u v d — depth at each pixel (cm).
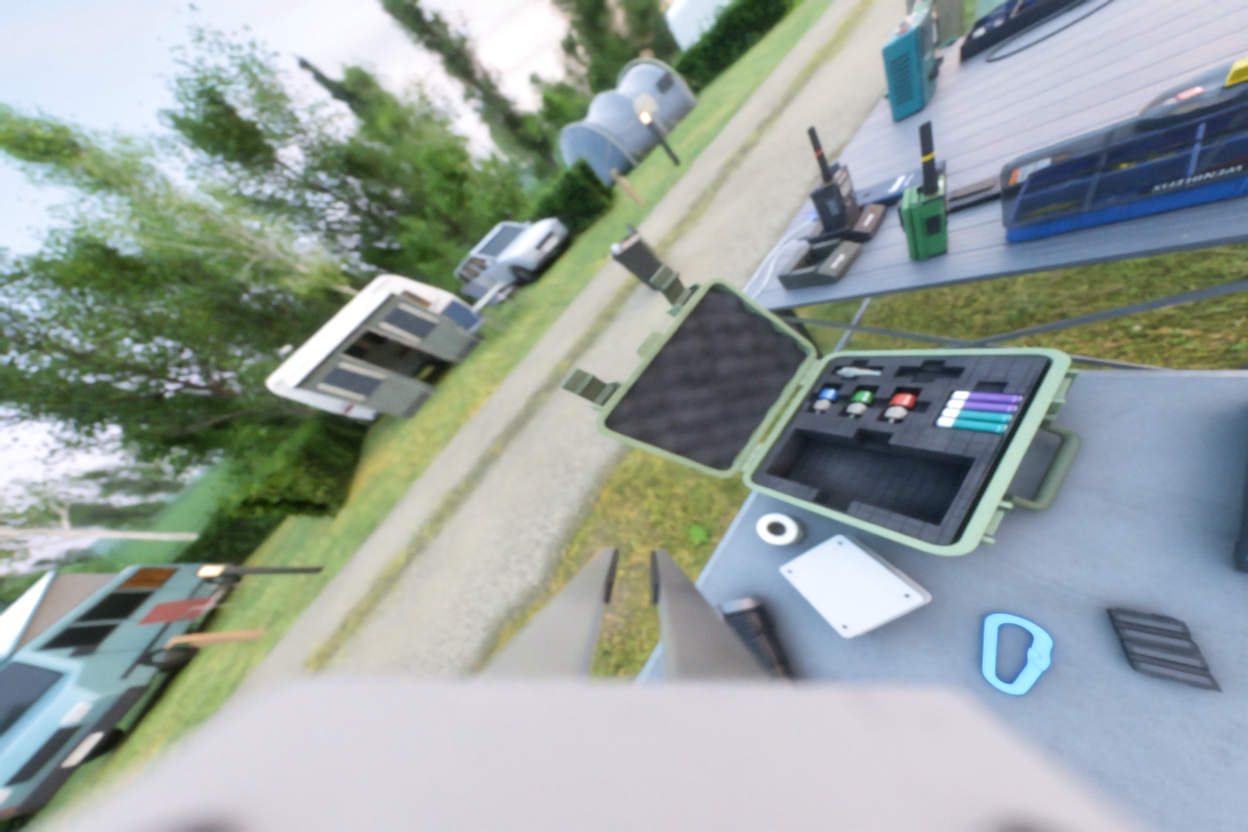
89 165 813.4
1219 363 65.0
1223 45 34.8
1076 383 34.3
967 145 49.8
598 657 109.4
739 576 43.4
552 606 7.7
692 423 39.4
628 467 159.2
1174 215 28.4
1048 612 26.9
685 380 38.7
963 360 35.0
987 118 50.7
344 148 1594.1
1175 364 69.0
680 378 37.8
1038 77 49.2
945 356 36.4
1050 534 29.3
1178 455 27.6
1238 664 21.2
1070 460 29.8
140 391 1318.1
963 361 35.0
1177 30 39.3
